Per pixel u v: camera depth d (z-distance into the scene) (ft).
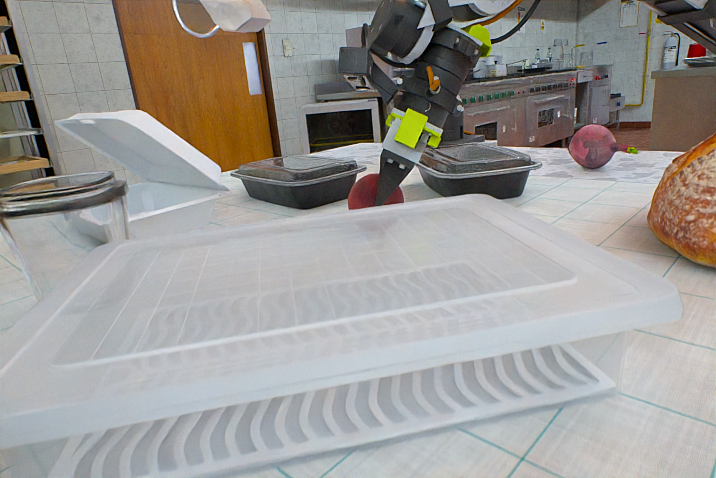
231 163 11.300
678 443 0.743
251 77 11.315
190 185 2.351
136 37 9.388
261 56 11.386
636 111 22.490
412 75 1.743
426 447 0.780
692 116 7.756
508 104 14.609
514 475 0.711
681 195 1.332
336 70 12.905
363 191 1.782
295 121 12.206
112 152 2.432
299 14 11.784
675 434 0.761
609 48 22.522
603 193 2.153
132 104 9.361
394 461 0.757
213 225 2.204
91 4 8.602
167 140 1.934
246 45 11.093
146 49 9.555
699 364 0.925
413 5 1.591
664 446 0.739
